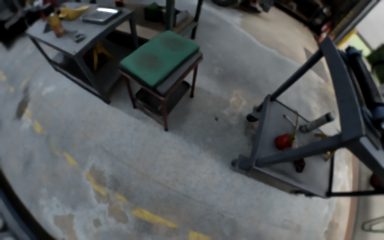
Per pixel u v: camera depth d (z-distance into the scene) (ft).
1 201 0.979
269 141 2.327
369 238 2.372
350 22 5.321
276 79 4.469
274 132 2.420
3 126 2.026
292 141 2.003
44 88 2.848
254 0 5.231
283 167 2.175
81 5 2.139
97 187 2.333
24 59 3.042
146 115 3.157
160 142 2.979
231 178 2.922
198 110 3.432
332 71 1.034
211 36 4.748
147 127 3.054
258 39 5.358
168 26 2.573
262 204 2.767
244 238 2.389
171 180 2.710
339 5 5.913
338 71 0.942
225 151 3.146
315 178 2.188
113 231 2.037
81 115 2.839
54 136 2.475
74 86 3.082
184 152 2.986
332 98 5.055
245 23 5.796
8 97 2.373
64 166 2.298
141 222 2.250
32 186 1.841
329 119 1.904
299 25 8.204
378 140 0.714
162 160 2.839
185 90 2.950
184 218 2.437
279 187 2.988
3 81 2.477
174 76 1.903
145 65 1.782
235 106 3.668
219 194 2.745
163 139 3.016
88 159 2.511
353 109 0.688
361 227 2.626
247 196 2.805
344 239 2.401
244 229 2.481
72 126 2.687
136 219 2.255
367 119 0.636
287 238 2.439
